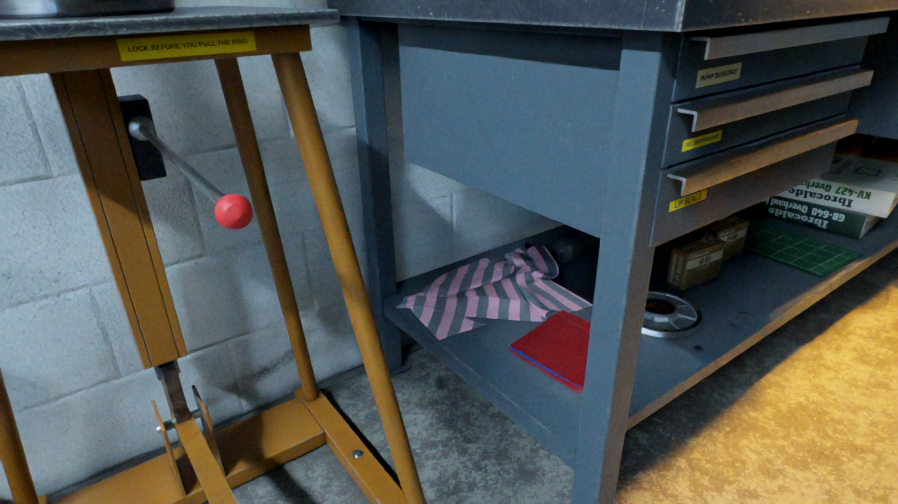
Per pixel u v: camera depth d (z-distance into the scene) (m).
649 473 1.106
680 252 1.283
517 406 0.969
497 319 1.221
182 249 1.072
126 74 0.920
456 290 1.314
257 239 1.155
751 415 1.247
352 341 1.399
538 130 0.780
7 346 0.955
